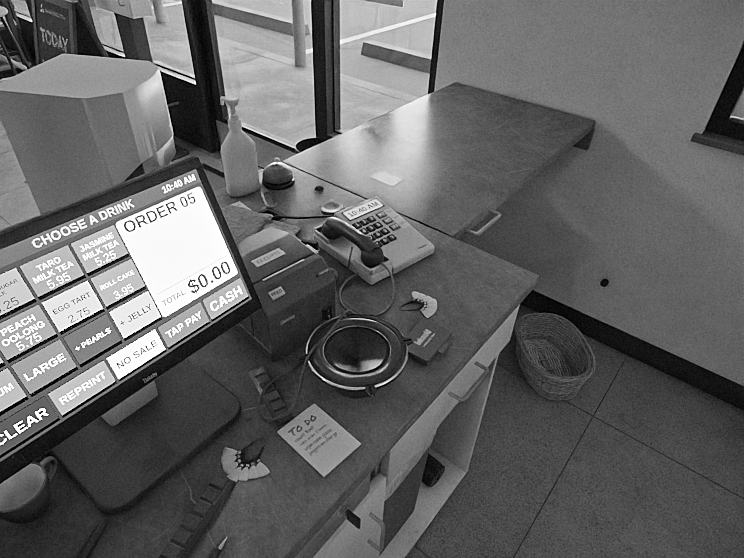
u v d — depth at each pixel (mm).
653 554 1567
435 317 1009
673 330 2034
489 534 1596
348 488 733
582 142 1885
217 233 712
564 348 2185
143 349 646
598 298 2174
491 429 1892
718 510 1682
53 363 574
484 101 1934
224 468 743
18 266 546
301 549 687
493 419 1926
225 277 725
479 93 2000
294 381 874
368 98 4453
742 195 1668
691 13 1529
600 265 2097
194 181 683
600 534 1608
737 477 1777
